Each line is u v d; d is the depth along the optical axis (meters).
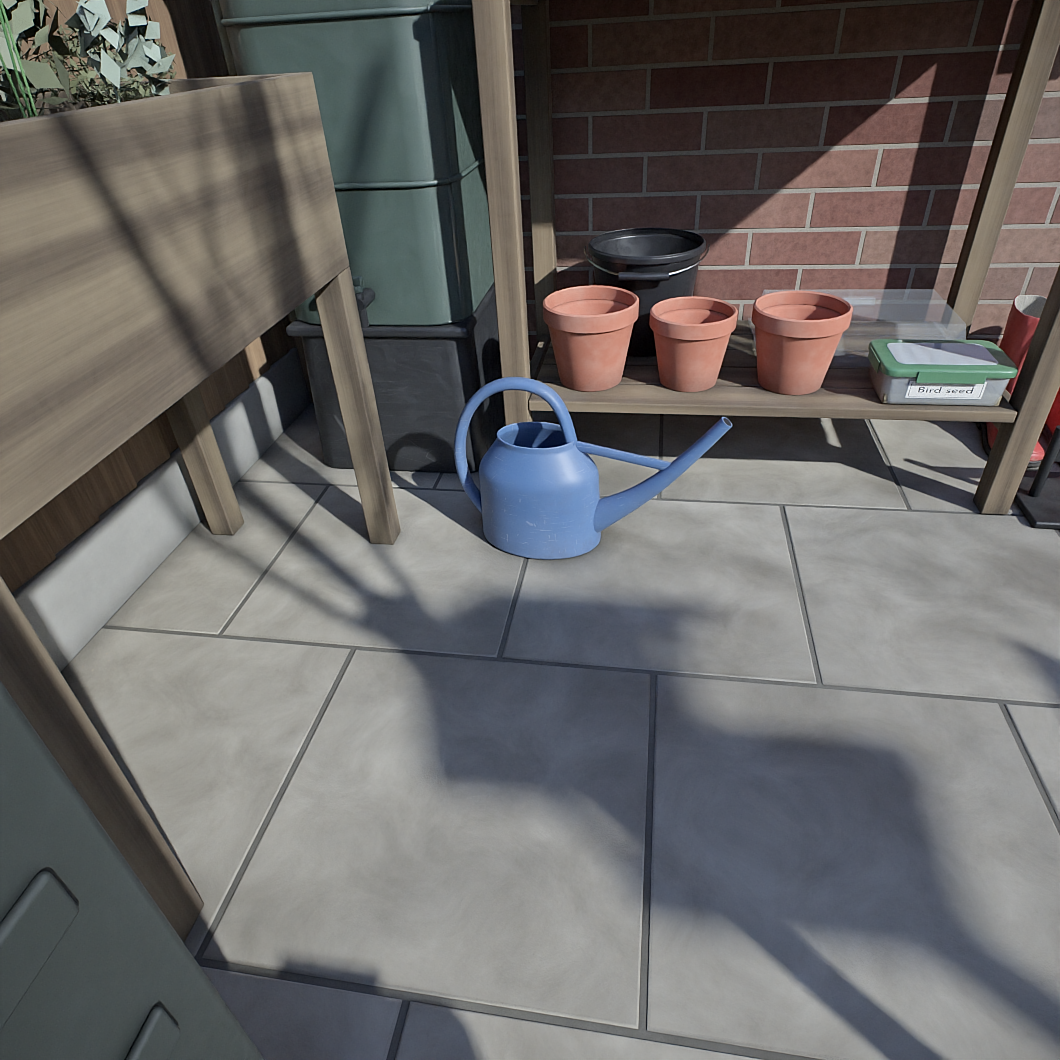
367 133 1.141
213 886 0.791
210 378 1.401
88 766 0.598
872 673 0.990
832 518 1.290
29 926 0.260
